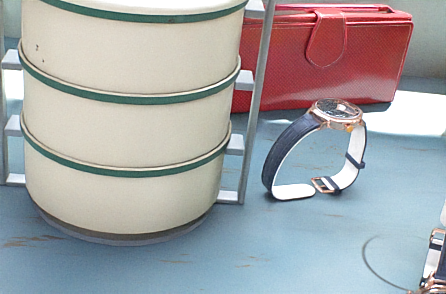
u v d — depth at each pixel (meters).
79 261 0.451
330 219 0.525
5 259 0.445
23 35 0.438
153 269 0.453
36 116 0.445
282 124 0.651
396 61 0.694
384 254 0.495
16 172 0.531
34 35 0.420
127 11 0.384
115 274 0.444
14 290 0.421
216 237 0.490
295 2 0.770
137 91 0.412
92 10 0.387
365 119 0.681
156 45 0.400
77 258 0.453
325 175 0.580
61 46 0.407
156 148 0.434
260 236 0.497
